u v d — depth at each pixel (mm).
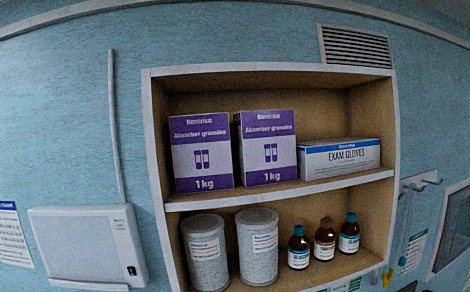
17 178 476
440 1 599
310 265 499
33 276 493
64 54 482
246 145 422
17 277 480
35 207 457
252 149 425
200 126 410
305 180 440
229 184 425
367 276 684
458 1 551
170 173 459
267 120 428
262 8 557
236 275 495
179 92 509
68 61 486
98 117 512
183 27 530
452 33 703
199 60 542
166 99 481
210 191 421
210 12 537
